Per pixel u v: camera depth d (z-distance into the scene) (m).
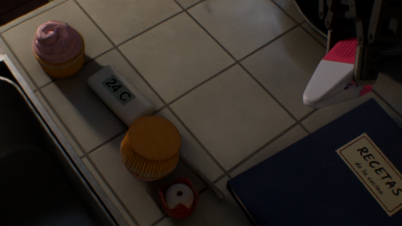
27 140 0.716
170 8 0.648
